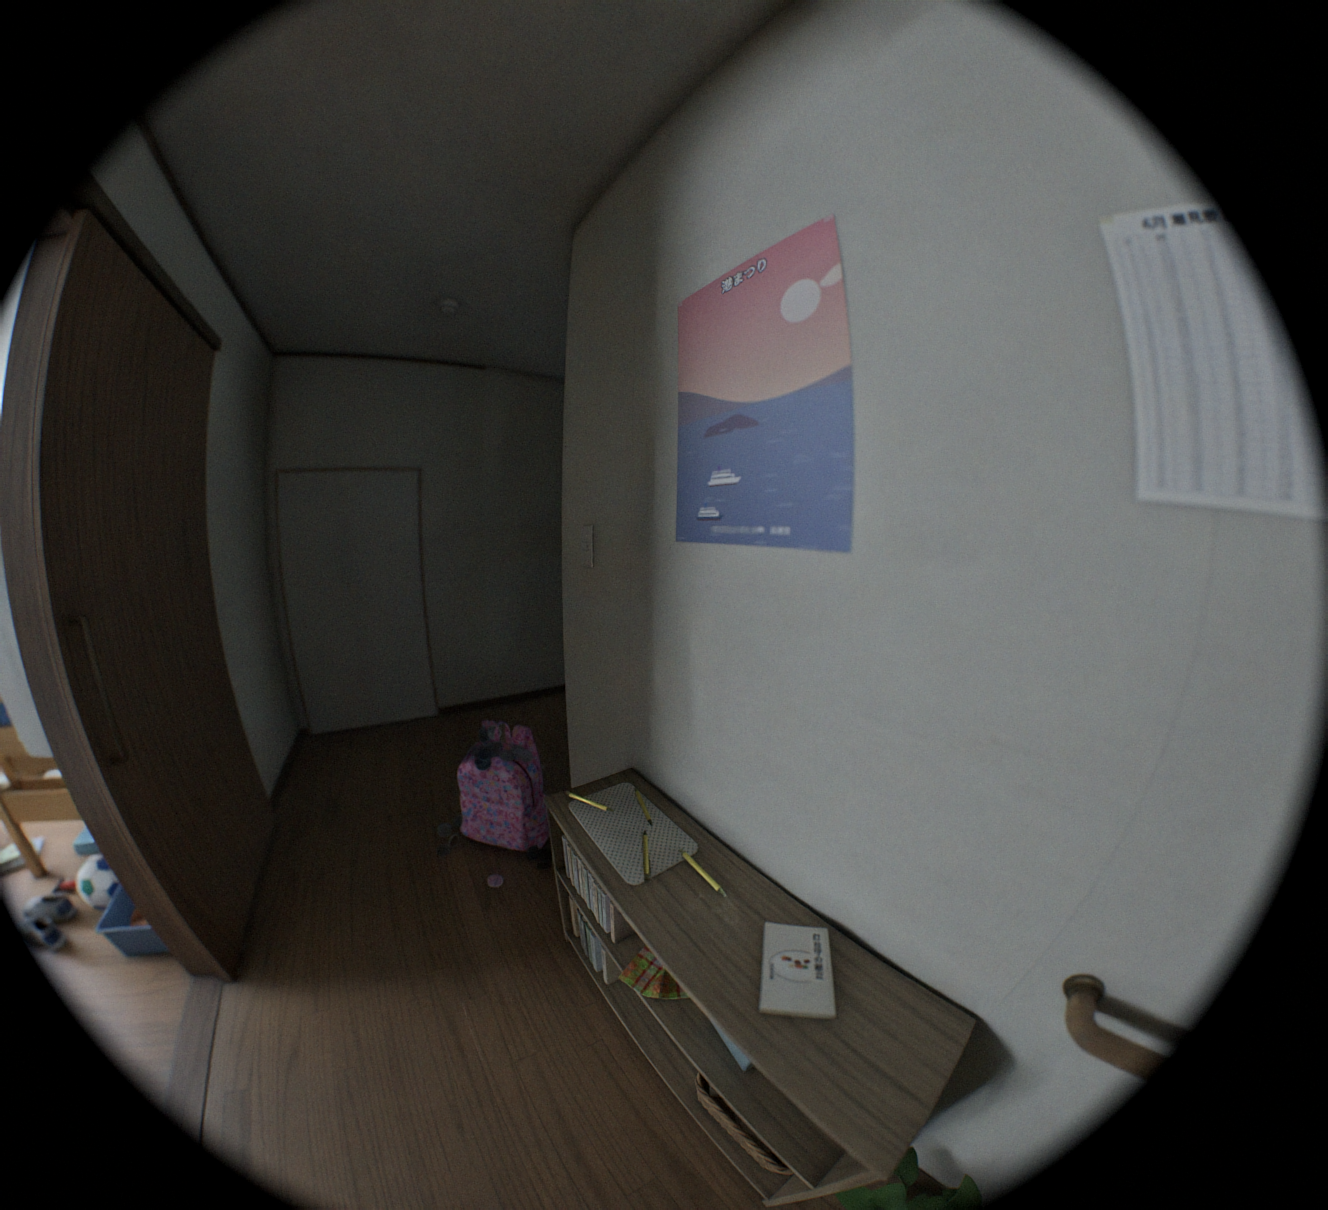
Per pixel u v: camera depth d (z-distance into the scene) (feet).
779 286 1.520
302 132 1.278
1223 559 0.390
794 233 1.366
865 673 1.456
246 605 4.363
